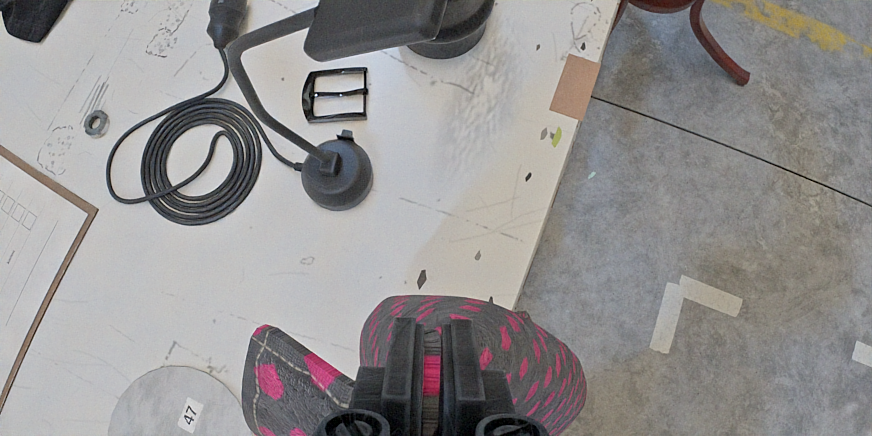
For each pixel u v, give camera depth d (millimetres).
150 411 465
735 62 1302
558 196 1297
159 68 544
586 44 526
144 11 562
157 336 483
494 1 491
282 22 269
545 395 287
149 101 536
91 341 484
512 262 483
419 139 512
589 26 530
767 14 1383
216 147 520
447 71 526
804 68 1344
